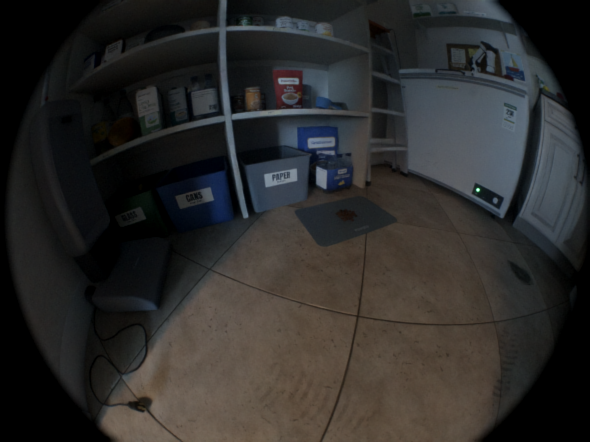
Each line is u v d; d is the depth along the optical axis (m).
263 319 0.363
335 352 0.286
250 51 0.574
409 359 0.238
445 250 0.499
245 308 0.387
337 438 0.120
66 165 0.159
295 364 0.269
